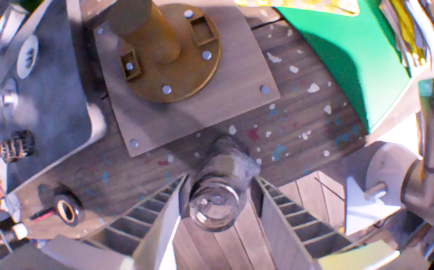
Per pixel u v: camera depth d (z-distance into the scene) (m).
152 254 0.054
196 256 1.085
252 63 0.201
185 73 0.193
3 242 0.743
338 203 0.977
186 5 0.189
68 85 0.242
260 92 0.202
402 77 0.192
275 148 0.220
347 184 0.276
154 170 0.237
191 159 0.231
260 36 0.216
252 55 0.200
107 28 0.217
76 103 0.242
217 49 0.188
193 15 0.189
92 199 0.251
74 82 0.241
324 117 0.212
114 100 0.219
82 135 0.243
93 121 0.197
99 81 0.240
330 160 0.214
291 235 0.055
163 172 0.236
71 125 0.245
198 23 0.189
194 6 0.189
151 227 0.059
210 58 0.189
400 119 0.198
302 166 0.218
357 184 0.274
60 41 0.242
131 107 0.217
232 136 0.225
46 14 0.231
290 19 0.208
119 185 0.244
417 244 0.475
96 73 0.240
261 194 0.099
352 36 0.200
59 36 0.242
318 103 0.212
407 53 0.179
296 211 0.079
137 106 0.216
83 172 0.251
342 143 0.211
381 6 0.182
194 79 0.192
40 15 0.222
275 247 0.069
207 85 0.207
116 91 0.219
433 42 0.144
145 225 0.060
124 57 0.197
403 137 0.258
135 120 0.218
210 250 1.072
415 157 0.189
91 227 0.256
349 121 0.209
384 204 0.248
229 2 0.200
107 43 0.217
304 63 0.212
